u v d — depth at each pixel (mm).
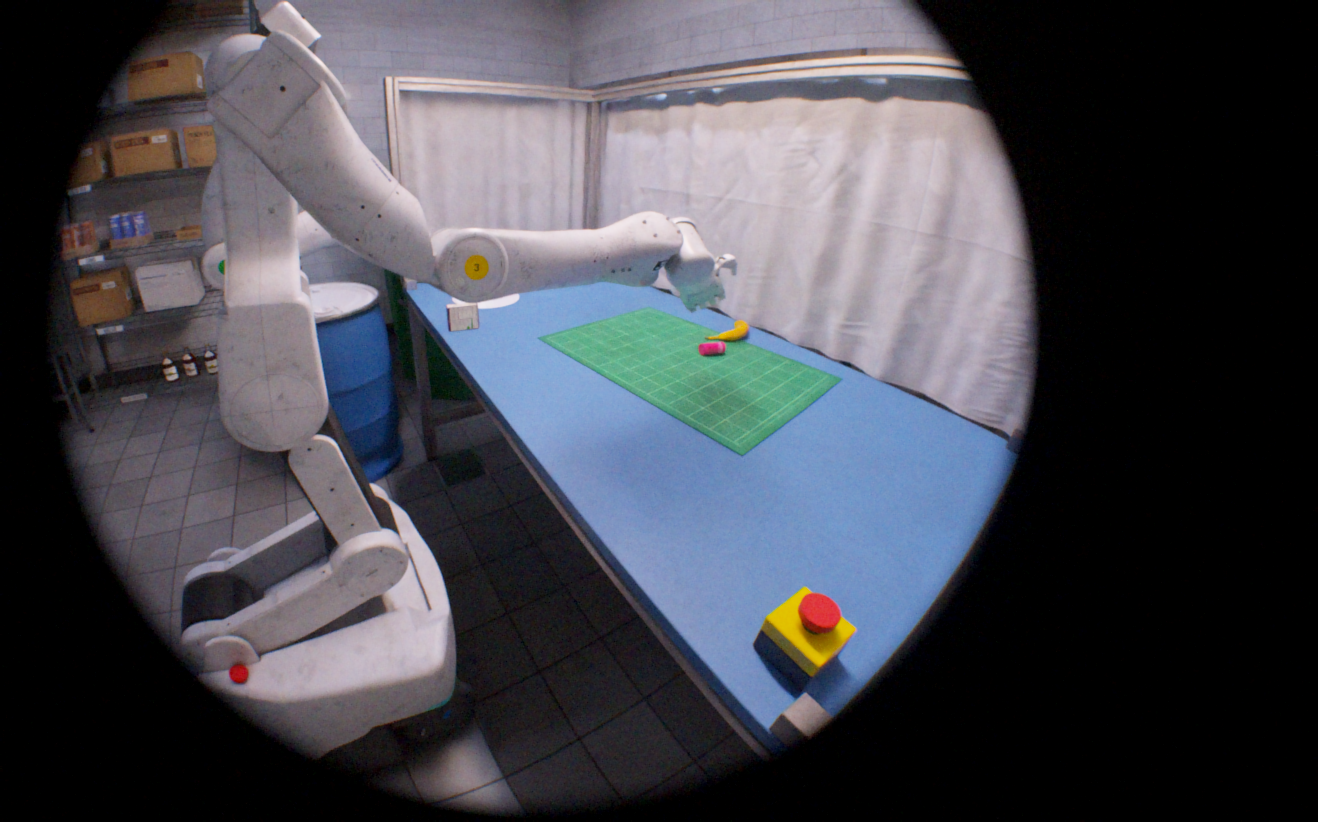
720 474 668
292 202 579
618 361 1029
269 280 579
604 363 1018
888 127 838
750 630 428
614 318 1296
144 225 1856
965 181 732
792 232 1108
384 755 773
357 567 793
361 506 792
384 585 842
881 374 941
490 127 1577
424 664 757
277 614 738
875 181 892
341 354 1497
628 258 606
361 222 425
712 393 895
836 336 1041
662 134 1461
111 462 1710
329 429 723
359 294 1698
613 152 1701
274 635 750
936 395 854
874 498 602
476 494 1696
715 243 1343
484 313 1332
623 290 1571
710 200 1327
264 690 667
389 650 778
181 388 2370
